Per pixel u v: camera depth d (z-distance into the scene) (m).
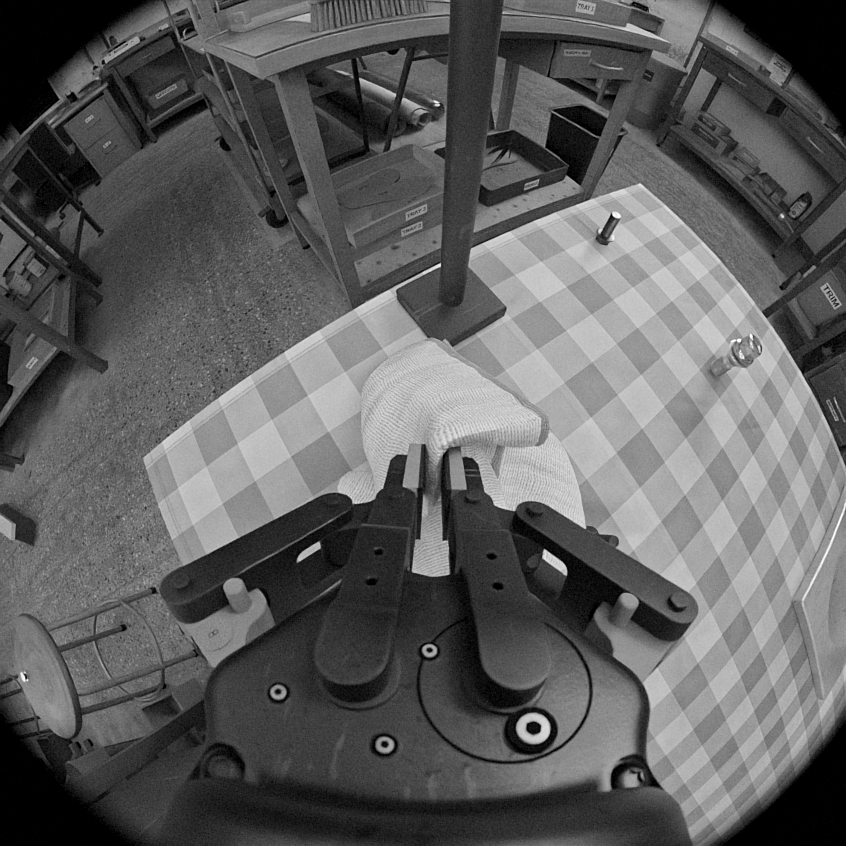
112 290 1.184
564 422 0.224
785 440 0.217
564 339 0.241
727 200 1.364
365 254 0.877
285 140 1.008
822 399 0.891
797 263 1.258
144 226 1.302
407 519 0.091
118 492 0.929
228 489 0.214
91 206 1.465
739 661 0.167
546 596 0.088
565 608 0.082
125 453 0.967
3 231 1.138
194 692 0.716
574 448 0.220
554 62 0.445
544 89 1.645
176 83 1.468
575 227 0.275
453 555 0.105
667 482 0.212
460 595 0.068
